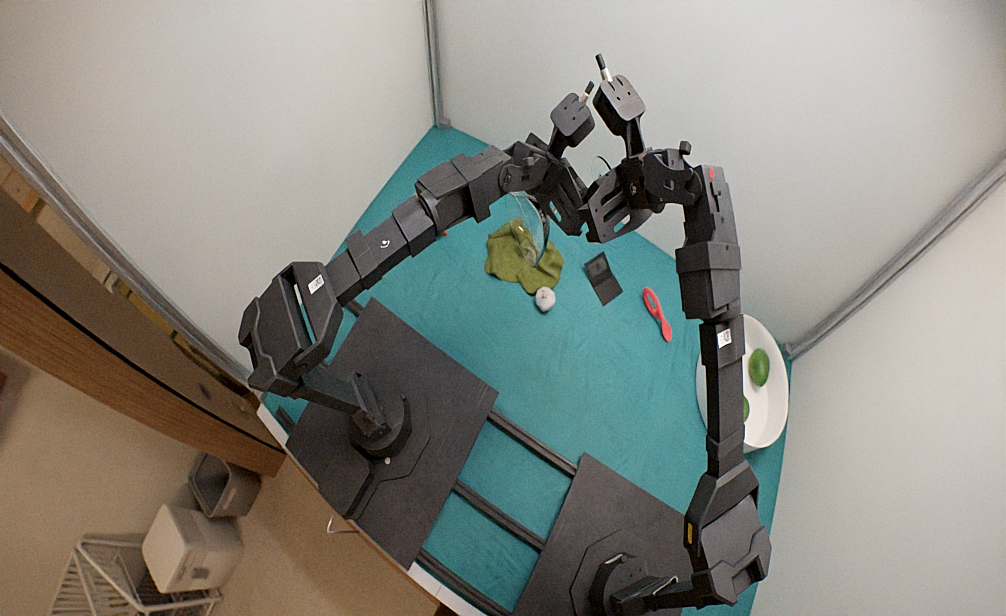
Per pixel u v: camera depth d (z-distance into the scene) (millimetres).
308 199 770
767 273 747
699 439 747
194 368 1152
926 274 334
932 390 275
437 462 716
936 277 306
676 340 853
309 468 697
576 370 824
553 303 861
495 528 686
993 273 176
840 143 424
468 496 695
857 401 479
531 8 708
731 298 268
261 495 1430
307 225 801
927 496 229
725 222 270
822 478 518
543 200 509
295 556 1331
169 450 1043
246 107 509
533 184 446
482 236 970
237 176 552
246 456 1224
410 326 836
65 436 558
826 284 617
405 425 684
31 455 437
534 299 897
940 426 240
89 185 274
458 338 855
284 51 530
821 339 684
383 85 843
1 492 334
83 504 635
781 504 633
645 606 435
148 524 965
